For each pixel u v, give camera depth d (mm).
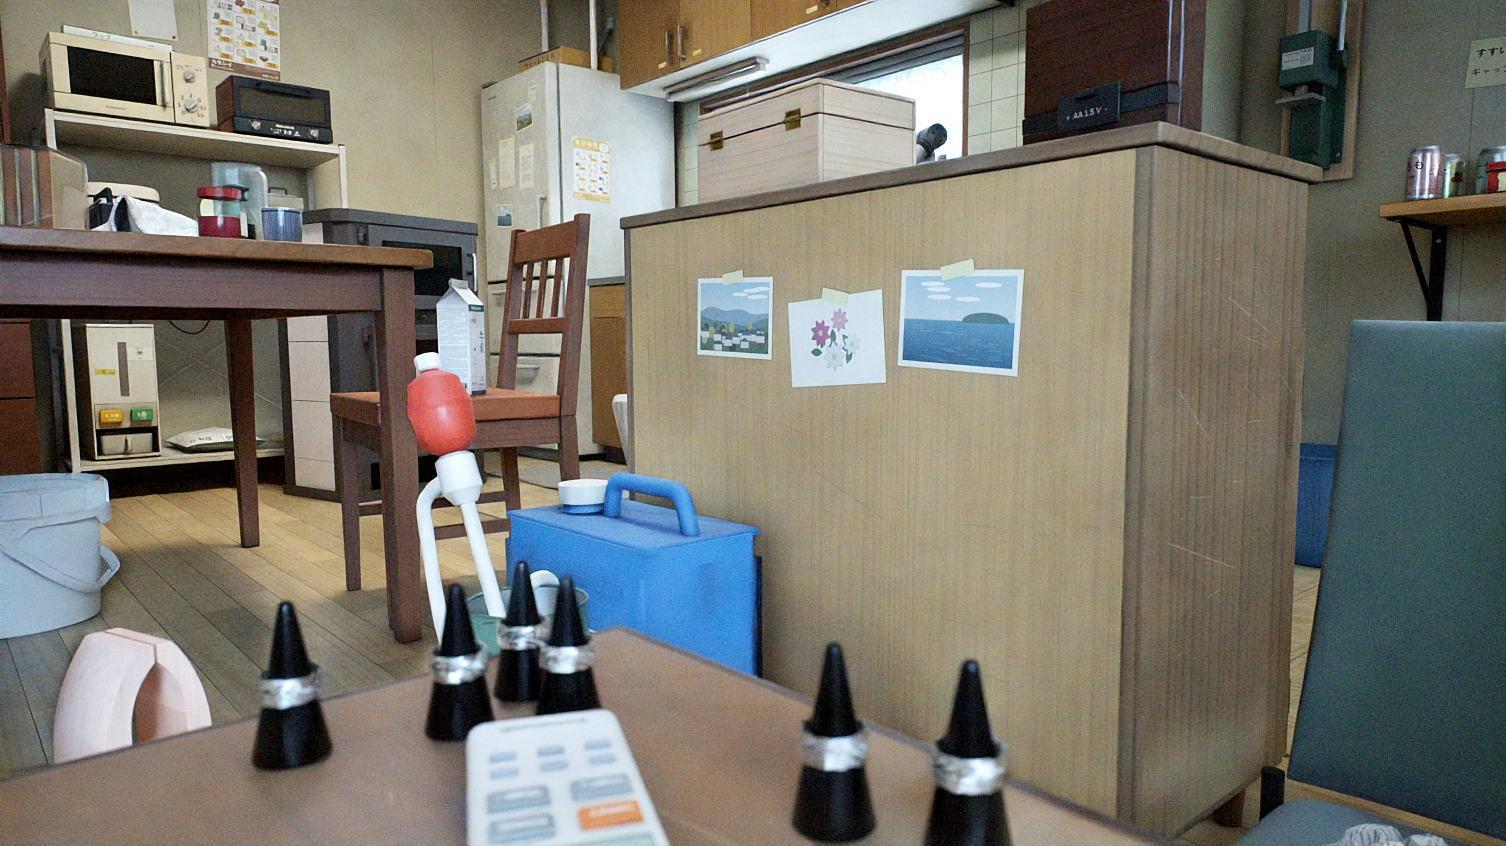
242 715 1409
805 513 1148
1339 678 910
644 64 4043
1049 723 913
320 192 4078
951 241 961
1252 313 946
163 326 3737
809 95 1221
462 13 4431
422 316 3361
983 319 938
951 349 969
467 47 4456
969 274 947
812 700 434
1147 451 825
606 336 4074
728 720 411
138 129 3267
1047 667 911
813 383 1122
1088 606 874
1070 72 963
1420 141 2321
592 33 4233
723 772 362
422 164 4354
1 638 1782
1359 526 922
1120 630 853
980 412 949
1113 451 846
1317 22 2450
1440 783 842
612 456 4231
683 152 4484
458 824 326
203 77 3401
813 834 312
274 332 3996
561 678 404
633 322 1395
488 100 4413
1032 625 920
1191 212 848
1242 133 2622
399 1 4242
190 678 719
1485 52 2218
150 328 3332
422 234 3337
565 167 4101
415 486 1719
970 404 957
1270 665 1034
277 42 3934
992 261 927
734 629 1148
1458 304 2286
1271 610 1026
